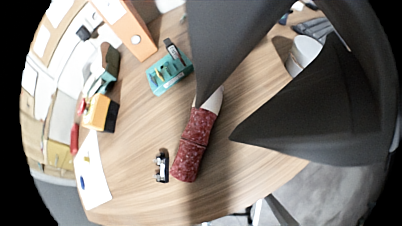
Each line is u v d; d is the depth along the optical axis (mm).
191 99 183
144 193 141
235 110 161
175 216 121
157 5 356
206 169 141
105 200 141
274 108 55
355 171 391
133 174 157
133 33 186
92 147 203
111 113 197
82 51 278
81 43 247
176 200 131
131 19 158
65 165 286
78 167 197
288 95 52
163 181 139
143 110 198
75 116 311
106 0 87
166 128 174
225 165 138
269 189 114
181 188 137
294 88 51
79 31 171
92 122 144
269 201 311
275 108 55
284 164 121
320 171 579
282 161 123
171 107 186
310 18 210
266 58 182
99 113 163
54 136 175
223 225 610
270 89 161
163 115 184
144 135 178
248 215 610
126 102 219
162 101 194
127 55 304
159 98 198
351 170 426
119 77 266
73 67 284
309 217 435
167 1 361
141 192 142
